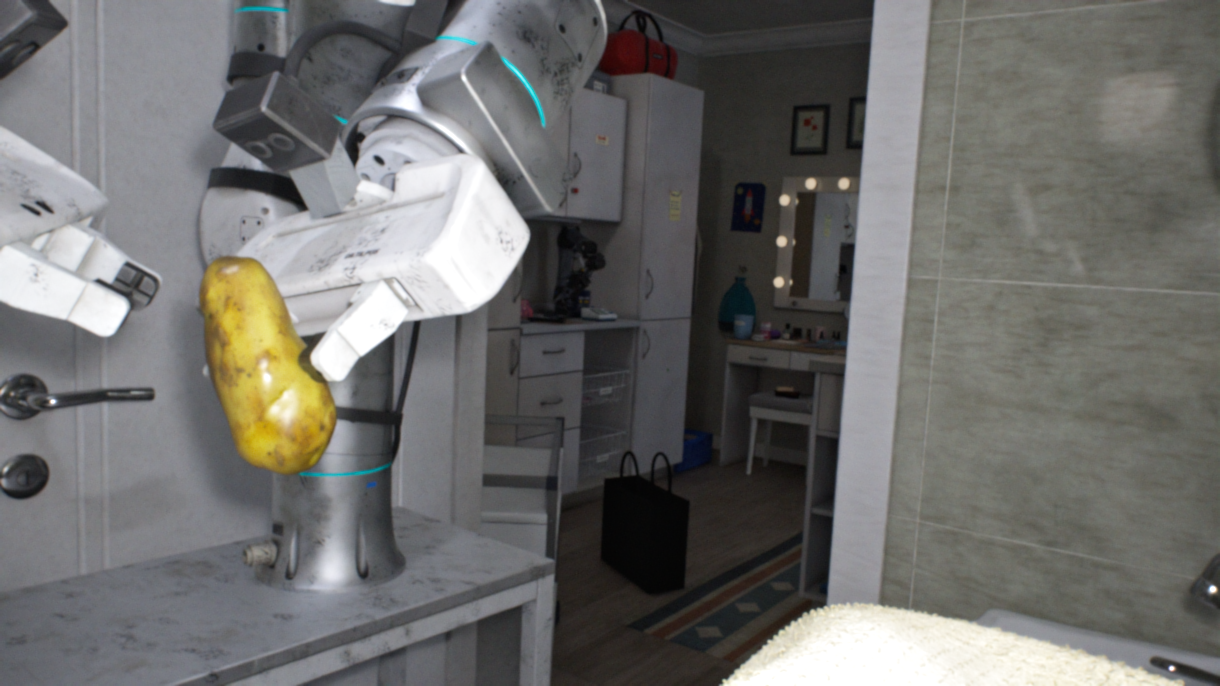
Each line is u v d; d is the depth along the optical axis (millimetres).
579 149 4356
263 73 856
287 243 512
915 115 1115
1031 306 1068
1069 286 1045
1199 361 977
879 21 1133
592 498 4596
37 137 1024
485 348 1733
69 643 808
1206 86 958
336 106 617
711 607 3270
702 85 5870
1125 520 1026
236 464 1272
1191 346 980
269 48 858
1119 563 1033
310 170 467
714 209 5876
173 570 992
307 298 476
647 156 4589
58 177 464
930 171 1124
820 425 3084
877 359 1161
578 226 4702
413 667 1598
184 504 1215
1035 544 1083
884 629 338
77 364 1087
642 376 4748
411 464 1543
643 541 3411
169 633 838
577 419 4330
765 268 5697
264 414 411
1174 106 975
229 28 1197
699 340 5999
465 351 1673
